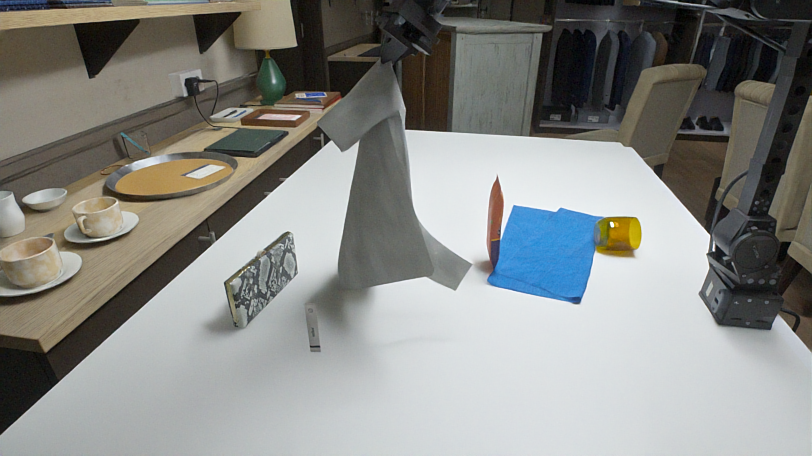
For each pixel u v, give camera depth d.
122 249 0.905
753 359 0.702
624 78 4.415
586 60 4.390
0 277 0.780
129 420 0.595
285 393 0.641
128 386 0.648
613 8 4.606
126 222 0.988
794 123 0.638
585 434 0.582
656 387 0.652
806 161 1.776
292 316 0.796
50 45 1.145
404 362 0.698
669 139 2.814
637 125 2.539
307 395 0.638
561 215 1.129
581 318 0.795
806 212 1.758
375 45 4.191
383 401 0.630
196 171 1.295
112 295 0.809
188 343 0.731
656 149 2.800
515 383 0.660
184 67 1.711
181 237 1.004
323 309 0.815
